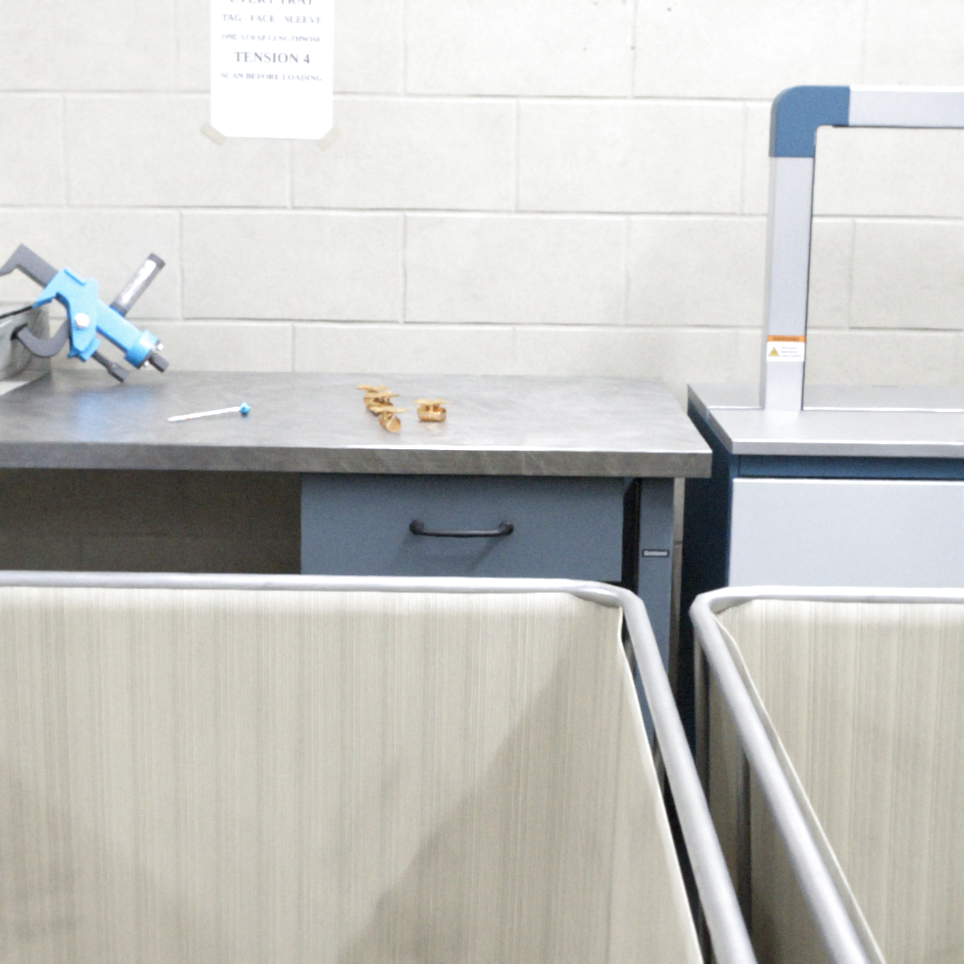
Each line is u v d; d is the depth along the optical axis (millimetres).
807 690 1245
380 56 3017
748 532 2484
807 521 2479
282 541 3192
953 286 3087
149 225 3079
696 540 2872
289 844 1278
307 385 2944
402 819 1278
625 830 1052
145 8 3004
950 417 2683
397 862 1285
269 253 3087
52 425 2502
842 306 3096
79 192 3068
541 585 1254
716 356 3116
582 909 1284
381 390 2714
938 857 1268
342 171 3057
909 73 3014
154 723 1264
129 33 3013
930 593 1243
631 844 990
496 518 2419
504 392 2891
